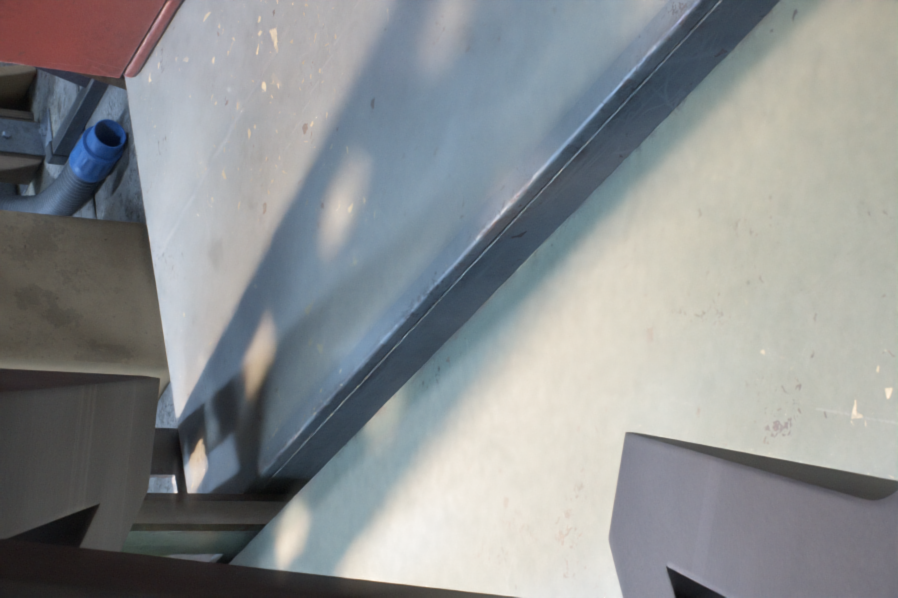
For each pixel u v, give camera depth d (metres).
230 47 0.460
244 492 0.435
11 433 0.109
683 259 0.291
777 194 0.272
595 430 0.309
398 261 0.375
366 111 0.392
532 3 0.336
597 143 0.325
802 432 0.264
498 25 0.346
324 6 0.414
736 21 0.300
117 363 2.579
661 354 0.295
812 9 0.268
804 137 0.268
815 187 0.265
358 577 0.381
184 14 0.490
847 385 0.256
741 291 0.278
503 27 0.345
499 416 0.336
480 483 0.341
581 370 0.314
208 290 0.462
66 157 3.130
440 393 0.356
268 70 0.439
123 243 2.724
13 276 2.587
